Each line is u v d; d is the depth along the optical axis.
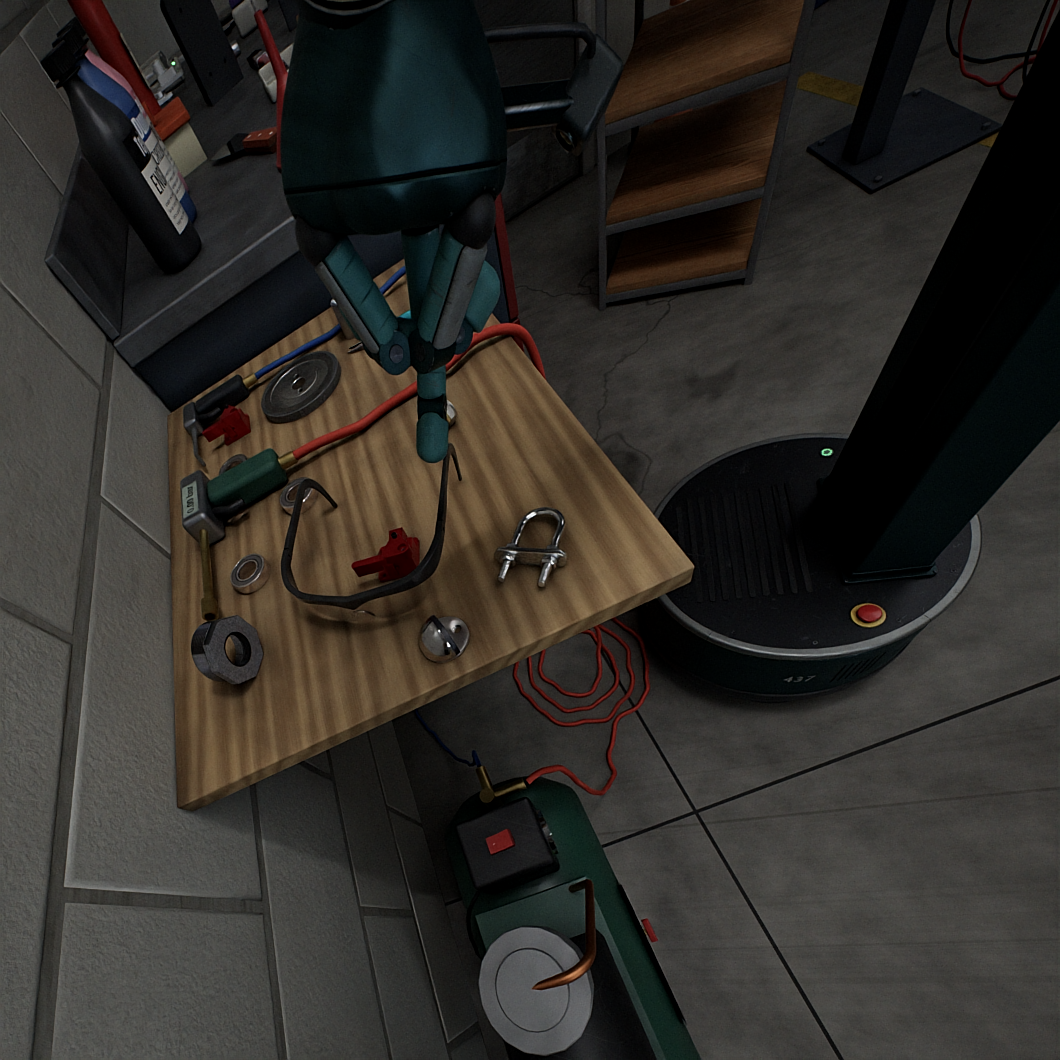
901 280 1.313
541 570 0.387
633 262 1.643
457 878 0.832
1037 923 0.768
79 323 0.645
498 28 0.179
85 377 0.606
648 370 1.516
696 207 1.388
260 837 0.554
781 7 1.179
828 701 0.991
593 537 0.395
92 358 0.639
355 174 0.170
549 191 2.103
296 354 0.682
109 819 0.377
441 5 0.155
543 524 0.418
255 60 1.031
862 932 0.838
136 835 0.394
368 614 0.451
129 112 0.676
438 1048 0.763
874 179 1.470
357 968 0.631
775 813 0.949
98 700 0.415
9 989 0.272
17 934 0.287
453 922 1.087
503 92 0.193
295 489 0.557
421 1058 0.696
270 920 0.510
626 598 0.364
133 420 0.675
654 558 0.368
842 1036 0.798
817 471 0.927
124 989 0.334
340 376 0.631
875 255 1.375
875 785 0.910
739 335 1.440
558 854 0.668
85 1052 0.296
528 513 0.413
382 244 0.697
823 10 1.918
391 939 0.766
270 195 0.703
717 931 0.910
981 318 0.533
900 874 0.849
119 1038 0.317
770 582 0.878
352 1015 0.577
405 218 0.180
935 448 0.610
